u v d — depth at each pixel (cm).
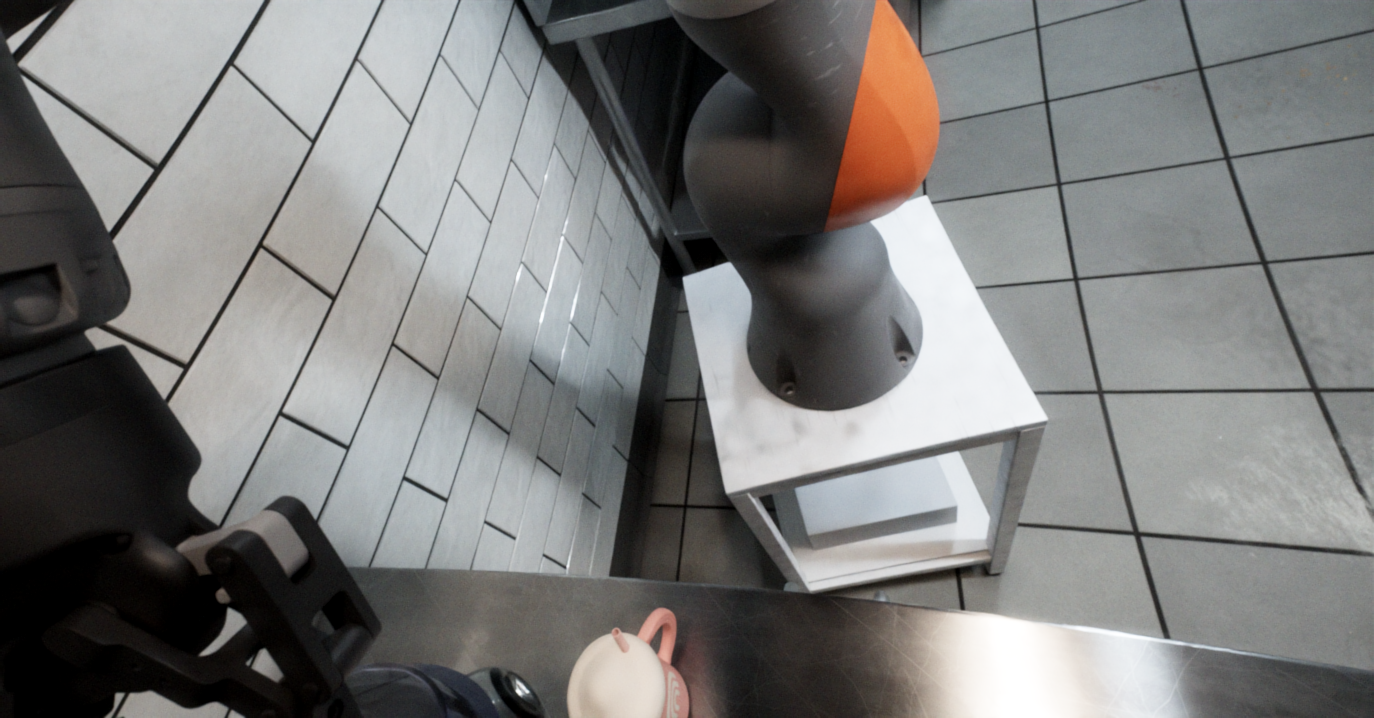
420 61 101.6
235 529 21.7
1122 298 161.1
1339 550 129.2
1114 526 138.9
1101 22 203.7
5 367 20.1
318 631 24.3
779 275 75.3
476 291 110.0
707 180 65.3
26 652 22.6
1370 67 172.3
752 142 60.8
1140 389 150.2
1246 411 142.9
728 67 53.3
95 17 64.3
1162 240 165.4
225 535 21.5
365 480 86.8
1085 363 156.0
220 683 22.1
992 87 204.9
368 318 88.3
